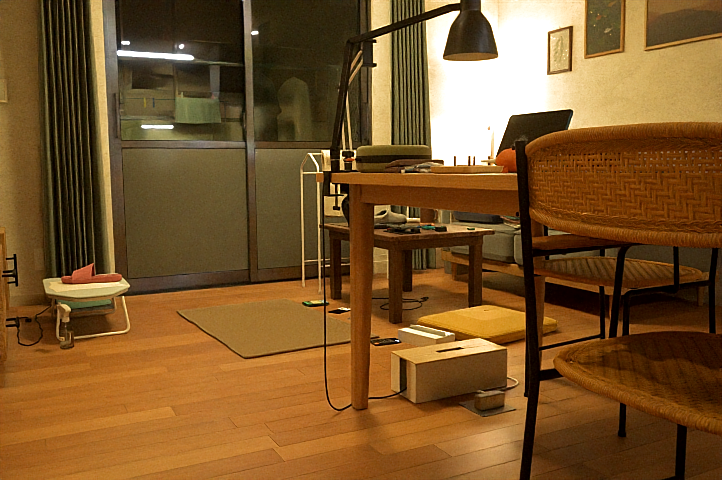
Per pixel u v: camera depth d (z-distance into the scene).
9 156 3.543
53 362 2.566
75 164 3.571
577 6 4.214
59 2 3.471
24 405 2.100
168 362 2.553
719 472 1.598
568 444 1.769
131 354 2.668
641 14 3.792
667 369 1.023
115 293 2.948
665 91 3.683
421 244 3.166
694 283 1.894
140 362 2.557
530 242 1.060
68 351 2.719
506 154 1.434
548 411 2.008
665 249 3.183
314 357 2.603
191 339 2.893
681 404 0.875
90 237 3.669
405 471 1.623
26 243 3.618
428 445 1.773
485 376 2.197
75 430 1.895
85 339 2.909
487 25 1.678
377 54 4.481
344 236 3.552
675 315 3.259
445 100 4.761
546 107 4.512
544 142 0.984
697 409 0.853
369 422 1.936
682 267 2.012
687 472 1.600
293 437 1.834
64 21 3.489
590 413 1.988
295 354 2.647
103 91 3.725
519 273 3.664
